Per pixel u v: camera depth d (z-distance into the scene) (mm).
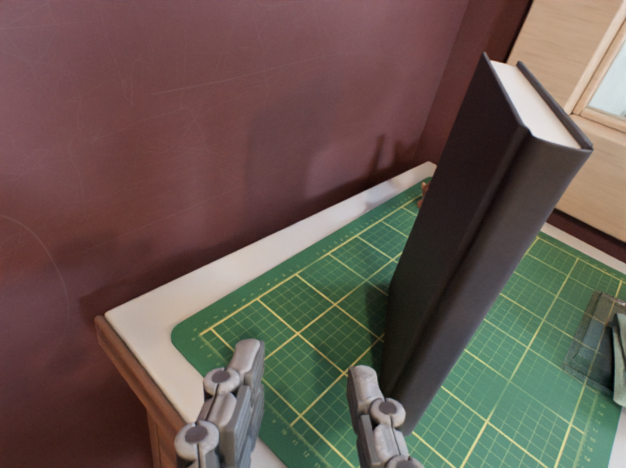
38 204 284
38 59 240
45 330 344
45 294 326
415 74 565
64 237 312
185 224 397
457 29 584
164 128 325
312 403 297
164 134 327
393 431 170
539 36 511
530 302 429
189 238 411
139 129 310
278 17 348
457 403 319
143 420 526
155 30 280
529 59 527
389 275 423
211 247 443
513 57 538
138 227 357
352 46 437
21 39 229
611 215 525
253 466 260
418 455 281
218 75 335
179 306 348
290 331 344
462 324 220
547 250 514
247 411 167
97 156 297
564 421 323
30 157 265
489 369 350
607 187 518
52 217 296
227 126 370
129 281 383
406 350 260
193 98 329
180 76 311
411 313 274
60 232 307
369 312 377
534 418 321
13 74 235
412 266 316
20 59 234
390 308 364
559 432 315
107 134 294
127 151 312
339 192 584
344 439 281
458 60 601
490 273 198
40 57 240
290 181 484
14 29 225
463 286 206
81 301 355
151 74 294
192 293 362
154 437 451
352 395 191
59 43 243
